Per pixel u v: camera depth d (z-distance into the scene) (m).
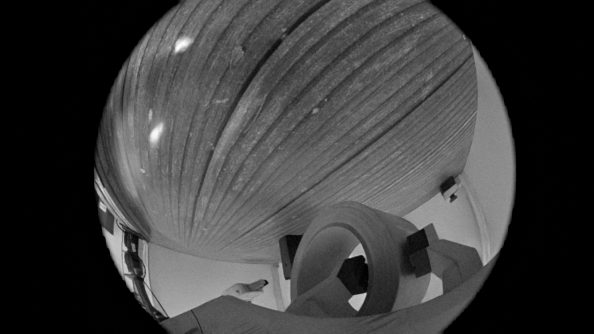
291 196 0.236
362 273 0.064
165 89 0.072
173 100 0.083
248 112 0.117
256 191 0.210
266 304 0.838
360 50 0.085
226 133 0.128
